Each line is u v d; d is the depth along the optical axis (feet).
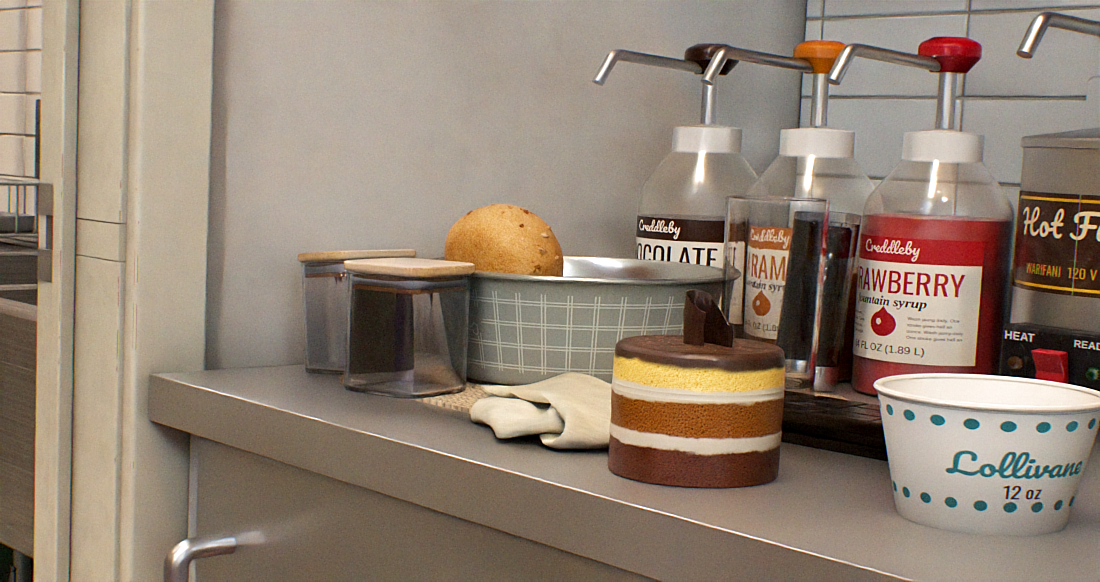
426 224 4.316
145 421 3.832
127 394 3.823
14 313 4.880
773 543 2.399
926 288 3.749
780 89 5.046
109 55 3.796
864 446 3.093
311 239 4.113
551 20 4.488
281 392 3.615
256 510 3.636
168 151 3.790
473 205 4.400
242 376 3.829
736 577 2.455
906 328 3.773
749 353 2.768
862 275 3.876
